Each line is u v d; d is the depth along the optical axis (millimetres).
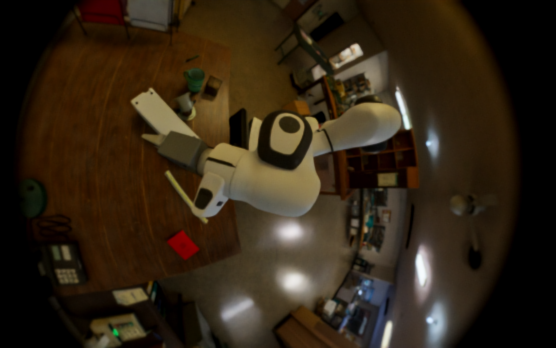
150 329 219
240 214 1459
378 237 5768
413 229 2975
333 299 3847
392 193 5308
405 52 1381
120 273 228
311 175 166
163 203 417
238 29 1540
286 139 151
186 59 467
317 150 284
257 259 1546
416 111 2134
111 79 233
